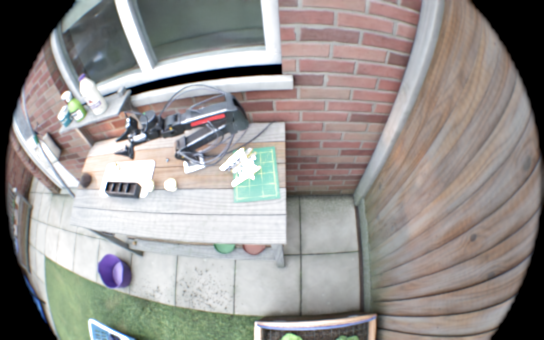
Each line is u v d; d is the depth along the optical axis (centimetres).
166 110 105.8
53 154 110.1
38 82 59.1
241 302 154.2
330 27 68.6
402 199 104.1
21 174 184.7
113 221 94.9
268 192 97.3
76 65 85.7
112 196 100.2
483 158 43.7
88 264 165.7
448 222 63.1
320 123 116.0
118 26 145.3
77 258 167.8
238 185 99.5
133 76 92.7
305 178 165.0
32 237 175.4
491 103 35.4
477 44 31.9
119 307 148.7
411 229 92.7
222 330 144.1
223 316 149.4
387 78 86.6
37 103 73.8
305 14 64.5
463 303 44.1
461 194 56.5
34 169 148.2
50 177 180.5
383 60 78.6
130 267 166.5
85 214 97.2
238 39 194.8
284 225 91.2
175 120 81.2
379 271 129.2
